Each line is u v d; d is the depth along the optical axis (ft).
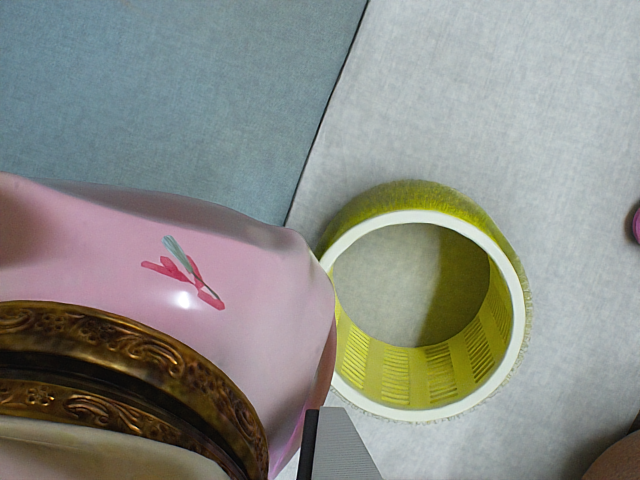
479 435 0.968
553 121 0.907
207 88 0.955
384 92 0.912
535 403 0.955
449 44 0.908
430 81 0.915
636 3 0.880
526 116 0.910
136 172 0.980
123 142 0.977
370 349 0.919
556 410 0.953
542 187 0.919
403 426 0.978
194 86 0.957
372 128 0.923
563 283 0.931
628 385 0.937
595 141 0.905
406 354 0.939
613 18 0.885
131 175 0.981
